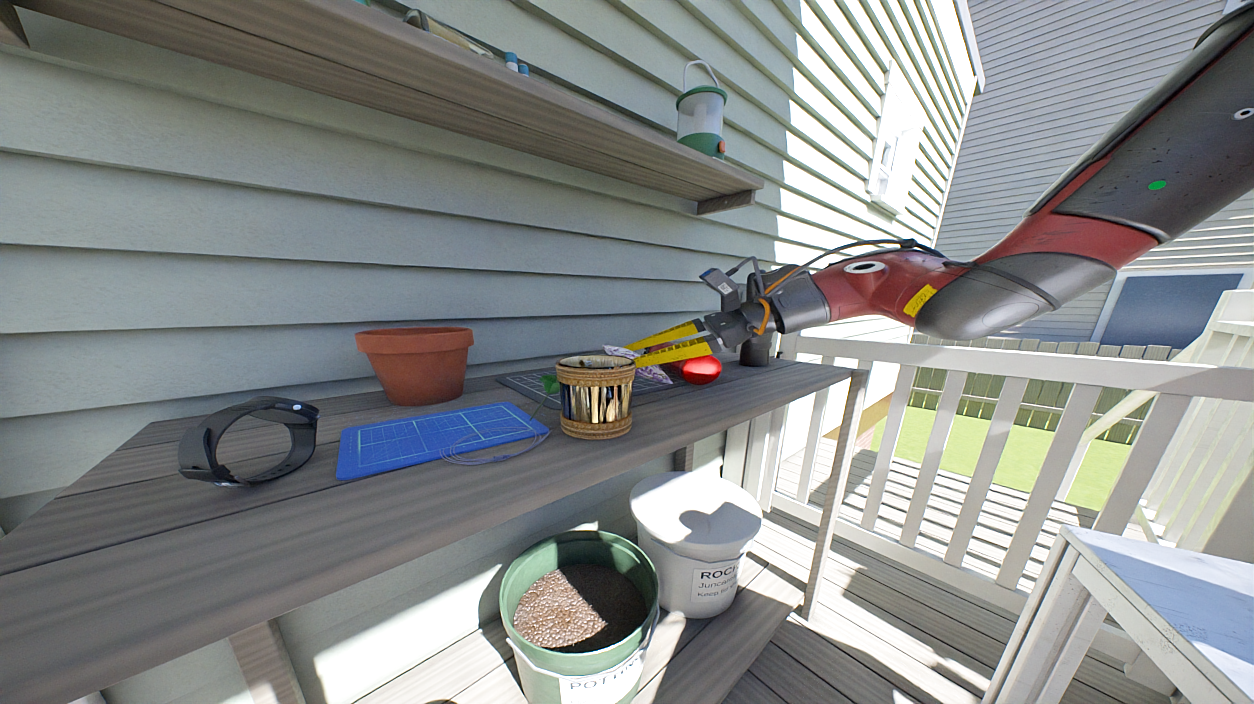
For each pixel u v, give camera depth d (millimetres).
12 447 357
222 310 424
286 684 513
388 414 425
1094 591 366
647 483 916
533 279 685
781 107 1068
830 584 976
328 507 235
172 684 471
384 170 497
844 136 1379
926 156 2187
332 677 607
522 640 522
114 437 396
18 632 146
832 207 1479
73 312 358
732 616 791
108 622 151
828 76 1209
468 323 624
